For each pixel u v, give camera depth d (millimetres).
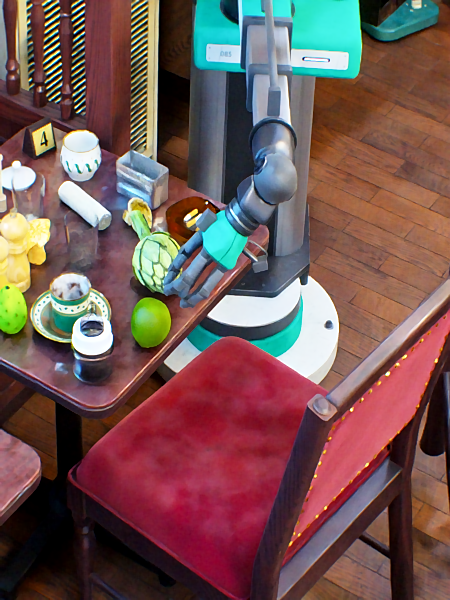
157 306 2616
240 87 3424
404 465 2895
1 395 3338
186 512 2709
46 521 3151
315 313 3705
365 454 2646
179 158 4243
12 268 2713
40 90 3222
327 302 3738
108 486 2784
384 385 2488
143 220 2782
